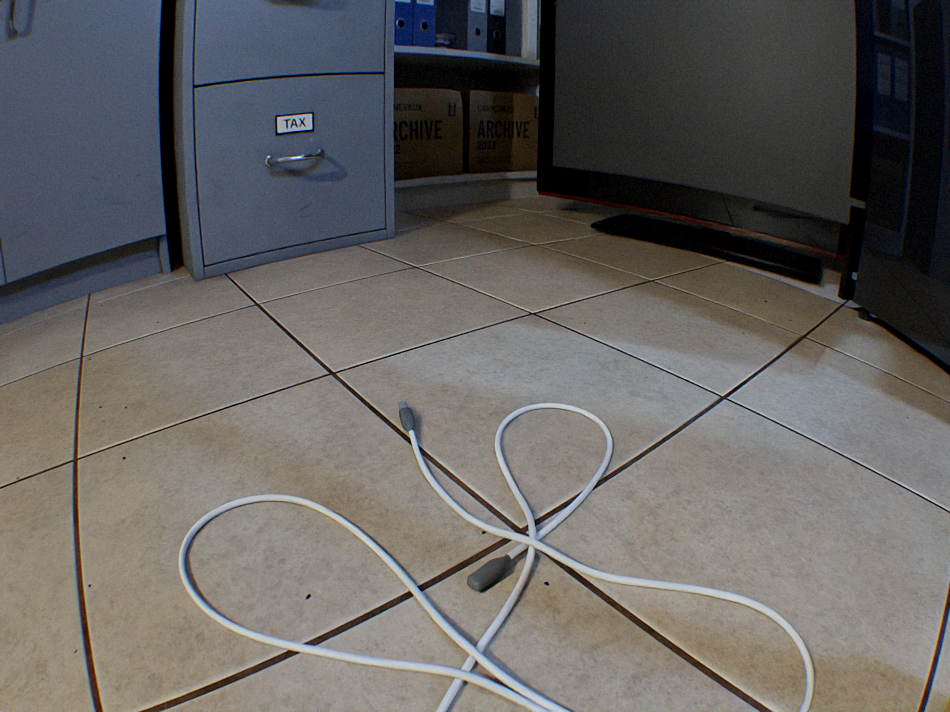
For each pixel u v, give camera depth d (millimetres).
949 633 224
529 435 465
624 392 537
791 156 1012
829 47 851
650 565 325
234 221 916
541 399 522
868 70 659
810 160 986
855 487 381
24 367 568
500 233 1220
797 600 283
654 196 1256
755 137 1051
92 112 728
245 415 482
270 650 257
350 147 1021
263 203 943
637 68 1164
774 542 334
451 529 358
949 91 474
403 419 464
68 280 837
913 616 247
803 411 503
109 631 243
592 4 1162
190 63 743
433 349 625
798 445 445
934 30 461
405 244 1110
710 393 537
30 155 663
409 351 619
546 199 1764
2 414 449
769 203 1085
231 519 352
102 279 893
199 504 362
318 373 565
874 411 501
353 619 286
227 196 890
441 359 600
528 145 1700
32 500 331
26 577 258
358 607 293
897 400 525
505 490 397
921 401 522
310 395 521
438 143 1486
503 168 1669
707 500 382
